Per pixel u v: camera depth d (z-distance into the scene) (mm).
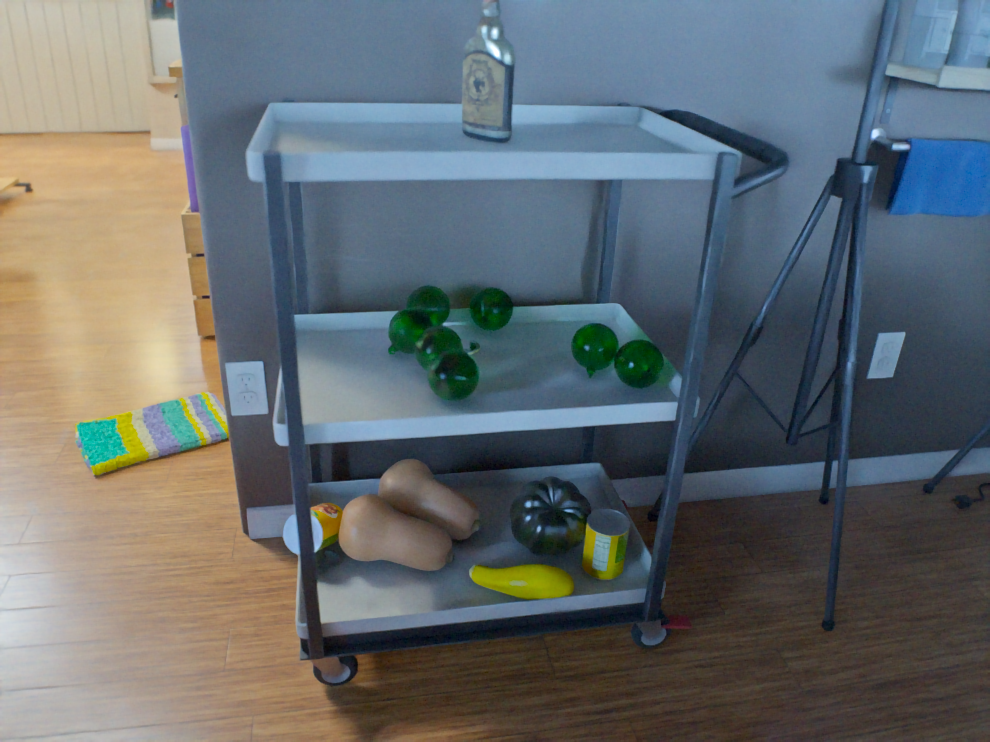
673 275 1571
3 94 5244
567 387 1264
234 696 1289
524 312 1486
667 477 1223
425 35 1282
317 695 1300
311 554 1148
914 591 1581
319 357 1324
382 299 1478
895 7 1202
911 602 1552
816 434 1834
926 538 1739
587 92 1374
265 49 1246
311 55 1263
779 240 1581
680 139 1198
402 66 1297
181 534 1652
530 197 1442
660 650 1420
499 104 1125
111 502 1737
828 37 1409
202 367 2338
